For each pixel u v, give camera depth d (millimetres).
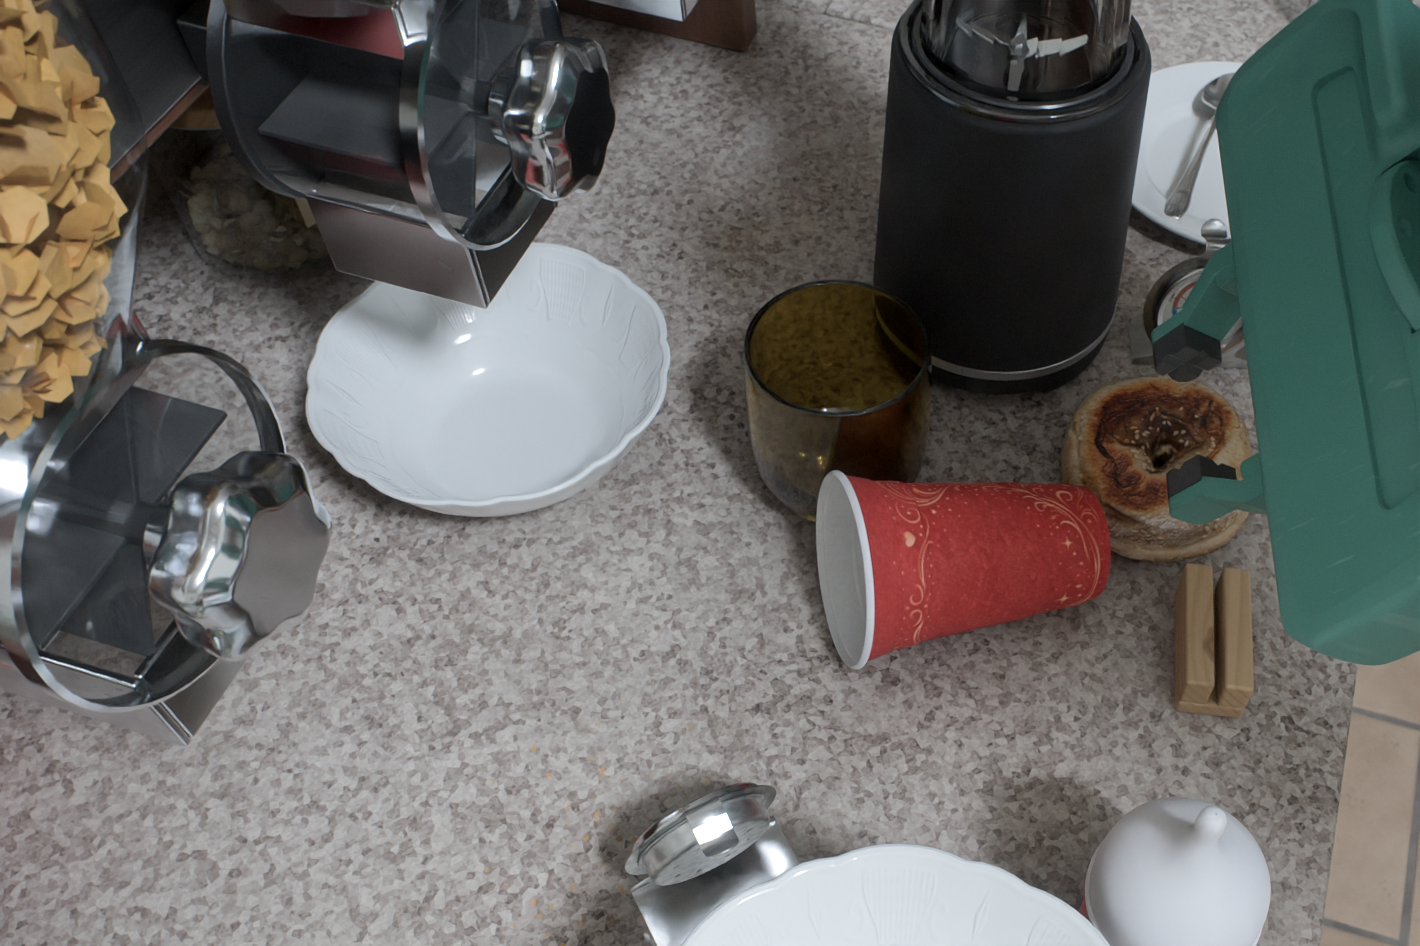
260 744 527
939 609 523
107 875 495
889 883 398
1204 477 426
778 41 790
